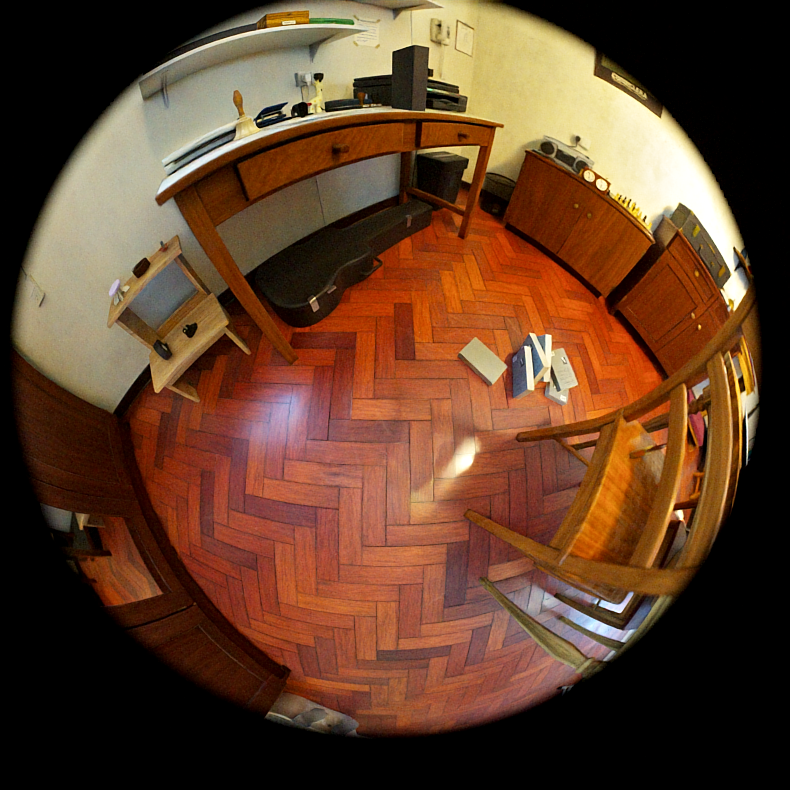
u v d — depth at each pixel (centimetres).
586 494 28.0
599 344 90.8
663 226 44.3
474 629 38.9
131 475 51.6
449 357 86.8
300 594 47.6
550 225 100.5
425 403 79.0
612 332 94.9
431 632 40.2
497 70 49.2
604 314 100.7
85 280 27.8
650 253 59.8
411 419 76.6
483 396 79.9
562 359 79.5
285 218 93.0
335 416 76.9
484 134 57.2
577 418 74.4
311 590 48.8
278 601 44.9
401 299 99.2
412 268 108.3
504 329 92.9
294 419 76.1
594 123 39.9
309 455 70.8
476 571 52.0
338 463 69.9
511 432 73.6
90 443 33.3
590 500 25.0
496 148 109.8
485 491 65.0
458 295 100.8
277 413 76.8
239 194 31.3
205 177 23.3
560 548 23.5
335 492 65.7
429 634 39.7
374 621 43.5
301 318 85.9
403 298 99.4
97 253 28.3
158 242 51.6
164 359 58.6
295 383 82.0
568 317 97.6
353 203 115.3
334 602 47.1
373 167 102.7
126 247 39.8
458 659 30.5
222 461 67.7
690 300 39.8
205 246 33.1
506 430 74.1
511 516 60.2
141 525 37.4
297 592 47.9
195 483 62.4
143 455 63.5
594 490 25.7
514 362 83.5
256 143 23.6
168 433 70.1
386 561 55.3
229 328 74.4
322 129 31.0
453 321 94.2
